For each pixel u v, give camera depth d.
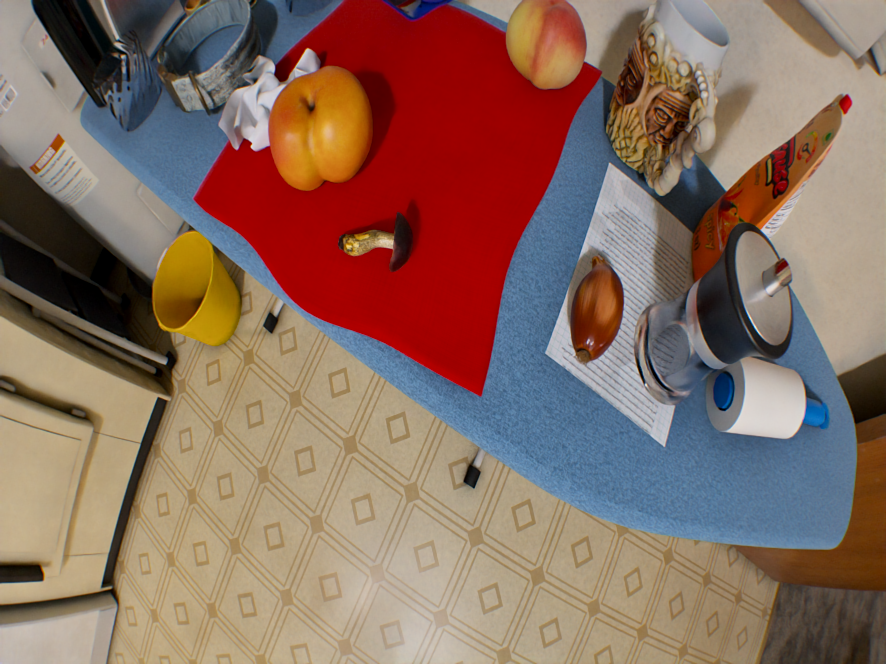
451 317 0.281
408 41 0.353
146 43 0.343
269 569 0.995
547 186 0.311
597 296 0.244
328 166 0.263
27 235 0.708
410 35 0.356
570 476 0.256
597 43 0.385
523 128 0.326
